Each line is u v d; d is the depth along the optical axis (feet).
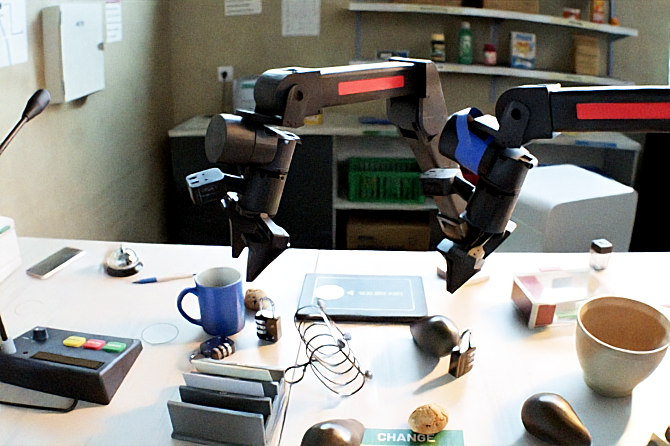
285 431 2.085
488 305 3.057
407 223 9.267
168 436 2.011
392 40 9.155
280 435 2.070
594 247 3.420
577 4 8.573
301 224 8.968
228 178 2.247
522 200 5.646
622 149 8.680
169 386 2.336
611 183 5.974
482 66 8.277
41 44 5.174
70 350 2.326
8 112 4.699
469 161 2.066
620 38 8.303
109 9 6.766
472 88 9.353
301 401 2.276
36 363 2.126
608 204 5.602
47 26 5.126
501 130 1.911
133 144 8.119
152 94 8.772
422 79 2.544
